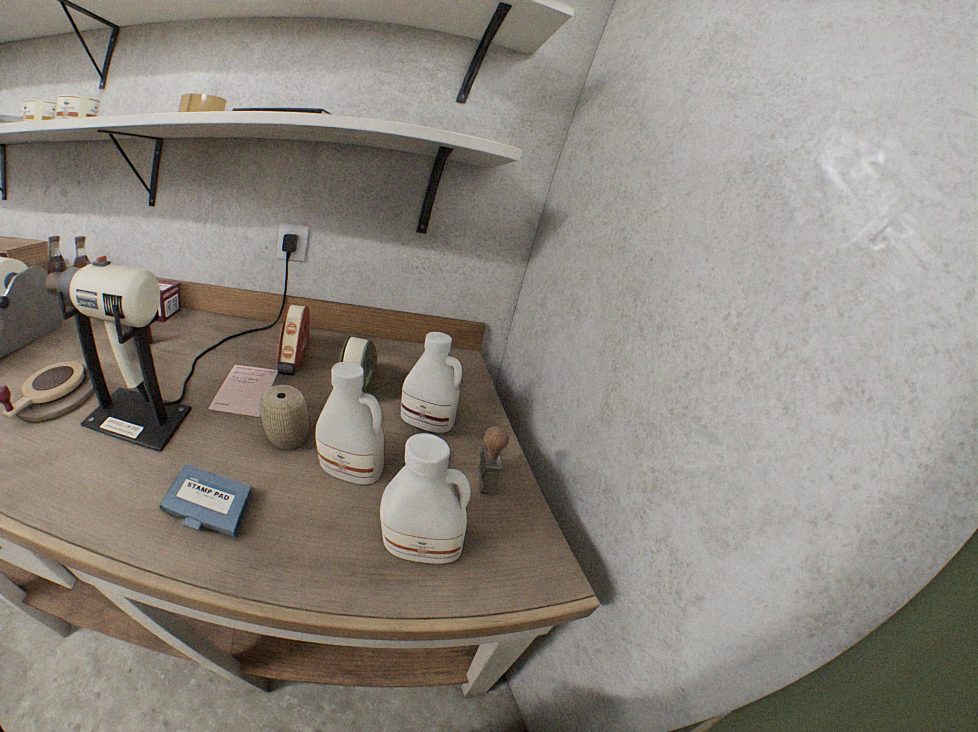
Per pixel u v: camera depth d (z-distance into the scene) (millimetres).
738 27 276
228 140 423
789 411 240
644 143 468
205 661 181
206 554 156
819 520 187
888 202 160
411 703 488
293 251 591
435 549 286
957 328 112
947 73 79
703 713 184
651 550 350
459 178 709
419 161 658
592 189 601
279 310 630
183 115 224
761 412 267
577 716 357
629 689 291
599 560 433
